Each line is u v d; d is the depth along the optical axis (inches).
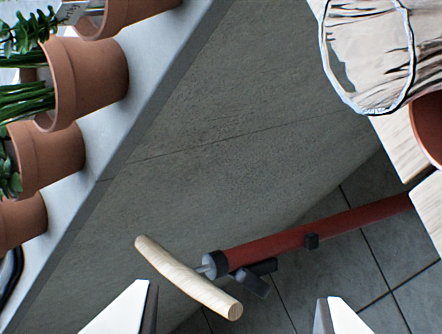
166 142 52.07
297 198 77.45
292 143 62.61
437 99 23.32
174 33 40.56
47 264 61.55
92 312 83.75
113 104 47.13
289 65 49.45
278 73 49.83
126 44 44.55
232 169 62.12
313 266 85.49
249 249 54.68
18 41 36.34
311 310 87.29
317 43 48.30
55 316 79.04
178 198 62.85
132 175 54.64
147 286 6.87
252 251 54.70
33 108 42.89
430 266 72.40
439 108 23.39
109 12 36.33
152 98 44.04
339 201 80.21
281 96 53.30
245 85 49.37
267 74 49.28
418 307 74.48
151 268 77.88
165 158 54.42
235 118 53.36
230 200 68.99
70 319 82.58
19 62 43.18
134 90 44.86
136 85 44.58
